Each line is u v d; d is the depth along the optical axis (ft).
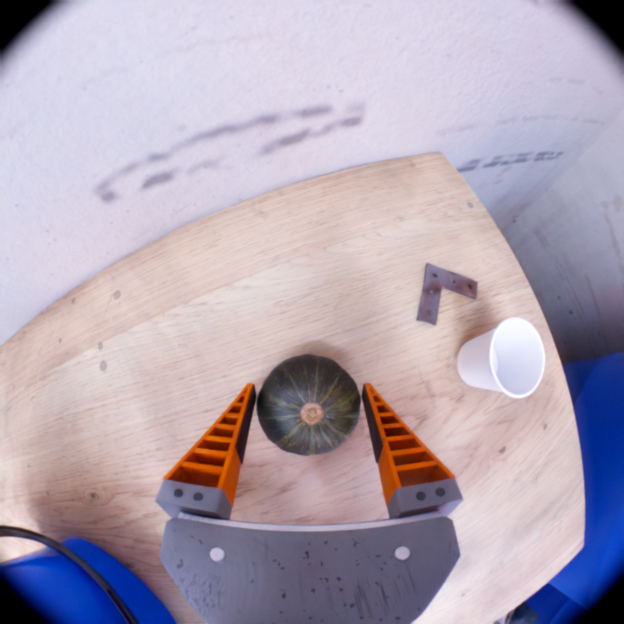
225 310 0.745
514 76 0.517
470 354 0.616
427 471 0.346
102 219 0.618
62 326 0.741
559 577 0.475
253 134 0.613
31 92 0.177
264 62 0.410
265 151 0.691
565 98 0.592
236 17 0.278
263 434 0.657
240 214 0.827
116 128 0.397
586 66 0.346
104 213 0.604
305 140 0.703
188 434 0.655
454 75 0.535
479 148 0.968
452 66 0.498
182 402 0.679
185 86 0.394
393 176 0.864
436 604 0.469
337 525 0.276
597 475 0.583
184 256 0.793
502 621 0.935
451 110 0.699
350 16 0.329
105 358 0.710
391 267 0.771
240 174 0.742
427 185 0.855
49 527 0.507
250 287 0.761
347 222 0.812
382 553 0.213
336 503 0.604
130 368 0.703
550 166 1.311
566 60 0.363
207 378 0.696
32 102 0.197
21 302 0.654
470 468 0.612
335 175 0.864
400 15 0.329
